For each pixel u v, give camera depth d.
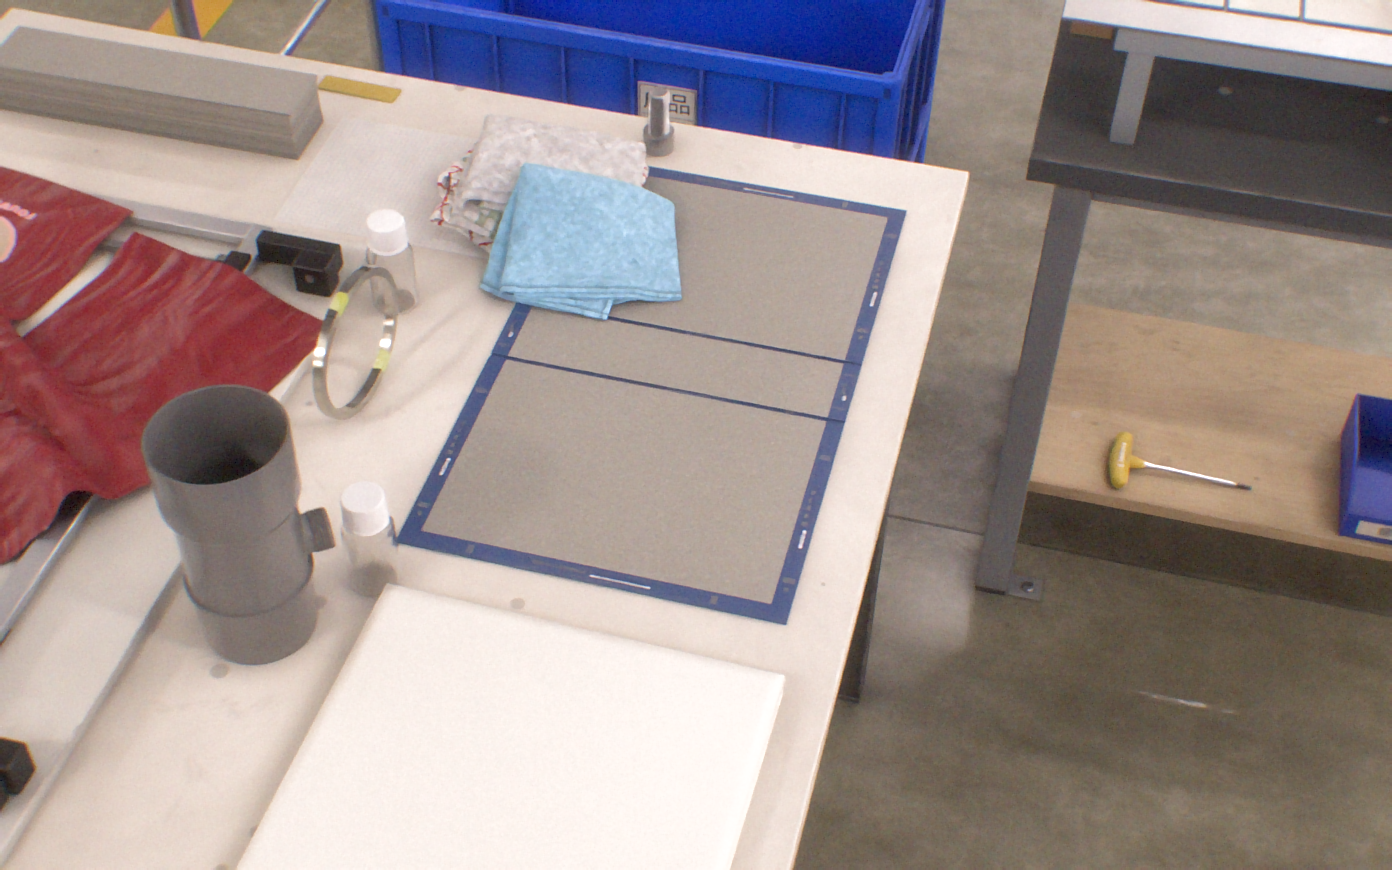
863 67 2.421
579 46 2.032
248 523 1.206
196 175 1.717
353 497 1.311
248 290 1.571
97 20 3.281
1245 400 2.399
